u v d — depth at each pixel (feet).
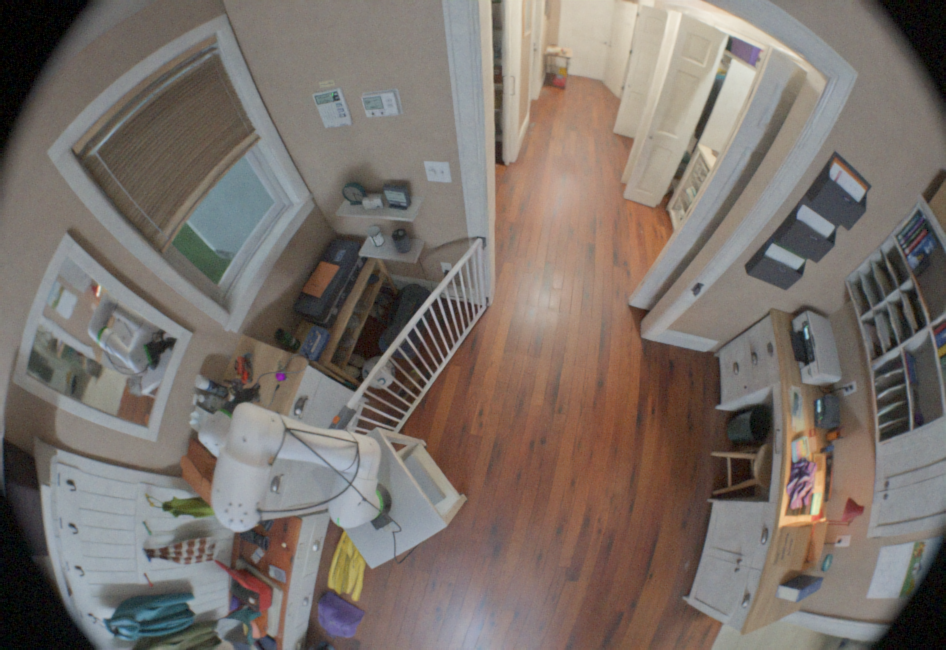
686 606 3.485
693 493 4.879
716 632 2.767
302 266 5.217
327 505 4.690
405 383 6.188
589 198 8.982
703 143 6.068
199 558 2.249
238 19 1.476
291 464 3.640
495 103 9.242
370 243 5.594
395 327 6.975
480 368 6.535
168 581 1.421
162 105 1.376
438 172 3.971
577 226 8.382
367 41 2.190
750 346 4.846
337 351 5.690
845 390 2.672
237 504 1.207
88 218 0.951
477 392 6.290
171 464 2.388
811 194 1.980
